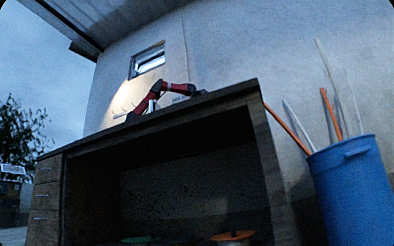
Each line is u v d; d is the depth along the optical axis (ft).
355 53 3.624
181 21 6.399
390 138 2.799
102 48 8.152
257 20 5.158
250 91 2.451
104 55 8.040
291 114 3.691
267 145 2.130
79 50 8.167
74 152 3.585
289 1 4.960
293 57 4.293
